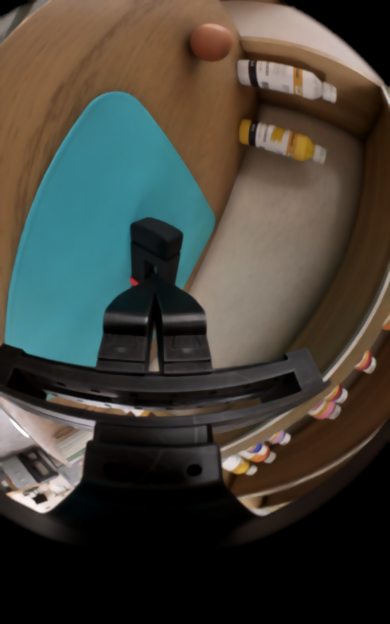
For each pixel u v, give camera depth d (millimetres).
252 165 297
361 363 97
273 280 300
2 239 78
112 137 97
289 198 264
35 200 82
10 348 58
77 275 134
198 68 103
